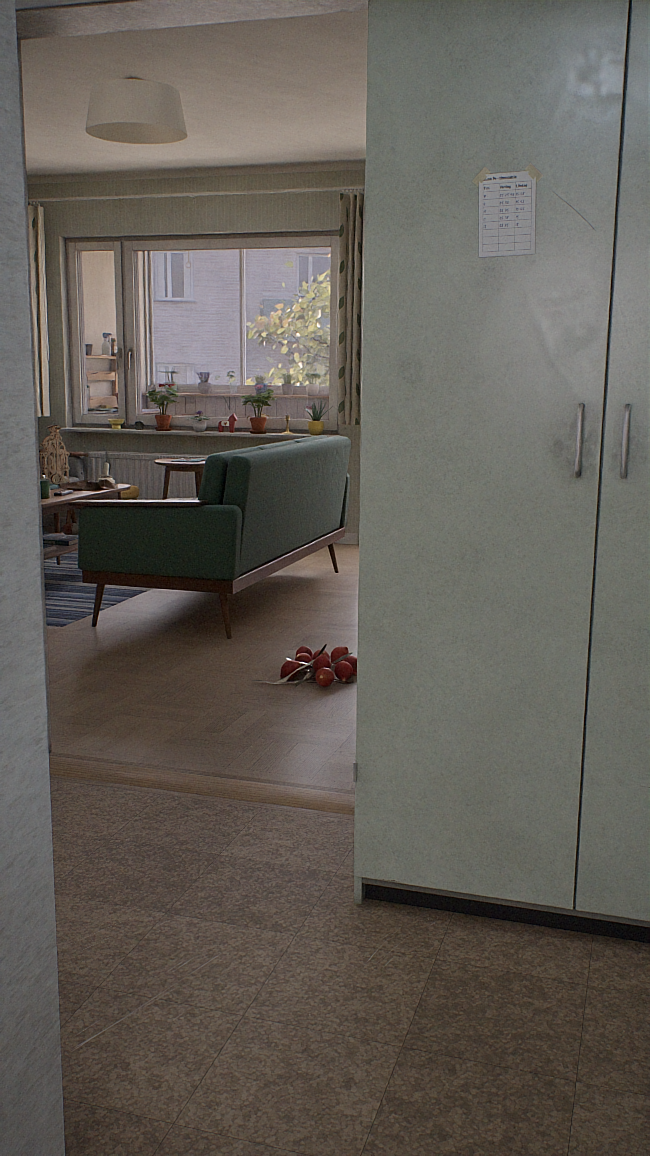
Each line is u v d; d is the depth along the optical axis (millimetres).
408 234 2052
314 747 3361
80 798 2942
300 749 3342
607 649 2088
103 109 4852
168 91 4905
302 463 5272
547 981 2083
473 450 2092
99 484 6015
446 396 2088
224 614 4706
